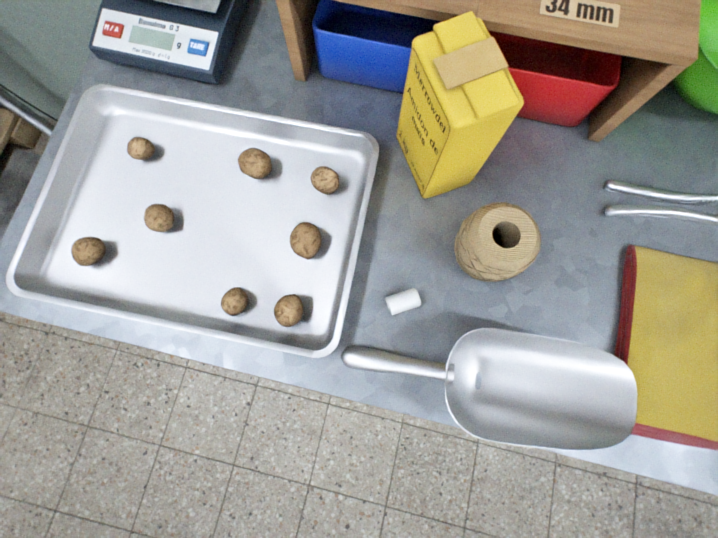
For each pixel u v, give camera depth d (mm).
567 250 427
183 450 1213
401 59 417
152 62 458
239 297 392
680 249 427
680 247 427
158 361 1276
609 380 361
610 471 1192
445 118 304
